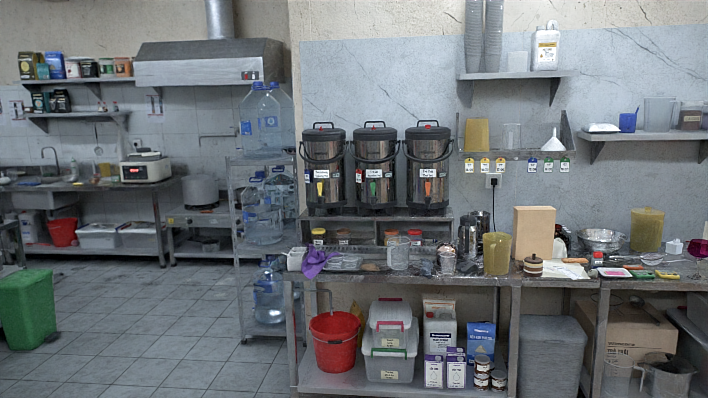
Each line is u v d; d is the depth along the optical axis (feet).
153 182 15.910
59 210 17.325
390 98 9.187
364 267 8.226
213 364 10.326
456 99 9.038
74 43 17.086
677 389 7.742
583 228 9.091
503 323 9.921
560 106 8.837
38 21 17.072
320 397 9.126
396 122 9.273
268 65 14.654
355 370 8.957
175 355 10.723
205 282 14.726
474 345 8.869
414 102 9.147
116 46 16.920
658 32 8.371
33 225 17.074
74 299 13.798
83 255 17.514
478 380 8.219
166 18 16.482
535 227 8.157
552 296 9.665
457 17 8.732
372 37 8.993
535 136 9.009
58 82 16.516
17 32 17.260
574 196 9.163
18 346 11.099
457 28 8.774
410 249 8.922
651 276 7.419
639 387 8.241
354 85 9.217
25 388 9.694
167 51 14.688
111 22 16.752
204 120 17.101
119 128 17.572
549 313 9.751
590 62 8.611
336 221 9.870
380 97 9.206
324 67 9.213
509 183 9.262
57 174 17.699
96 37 16.938
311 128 9.506
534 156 8.294
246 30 16.234
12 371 10.304
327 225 9.914
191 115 17.122
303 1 9.005
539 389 8.201
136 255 17.344
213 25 15.023
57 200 16.612
